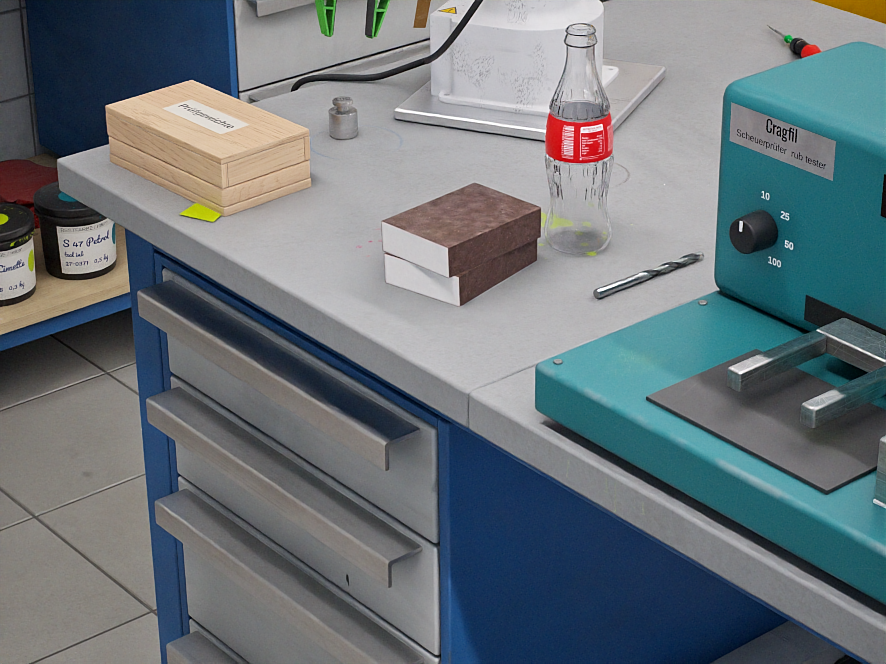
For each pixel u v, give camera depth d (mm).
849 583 1235
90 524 2980
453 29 1891
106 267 3282
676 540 1338
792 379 1377
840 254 1387
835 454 1293
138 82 3405
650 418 1340
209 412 1847
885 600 1216
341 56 3304
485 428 1464
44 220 3238
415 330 1550
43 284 3257
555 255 1660
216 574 1941
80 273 3261
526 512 1675
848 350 1365
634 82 1962
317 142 1871
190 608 2003
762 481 1272
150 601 2811
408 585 1689
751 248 1418
